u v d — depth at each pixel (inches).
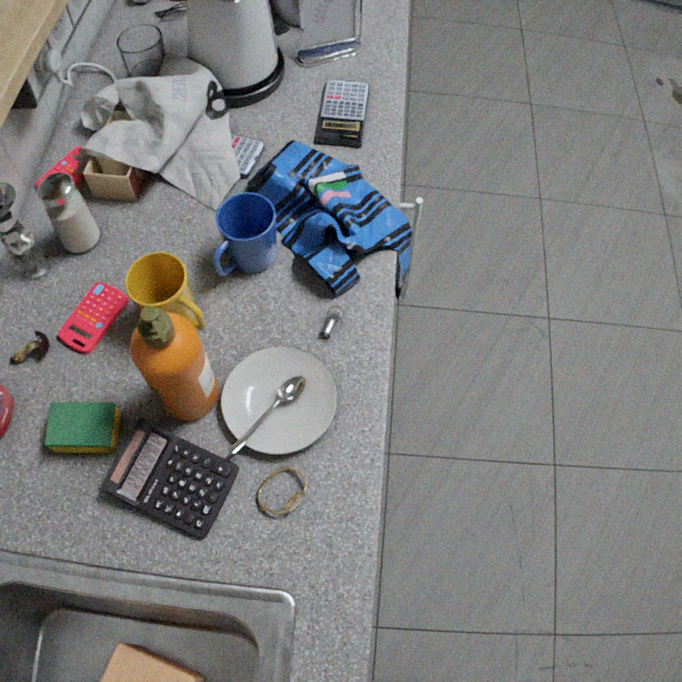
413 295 79.51
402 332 77.41
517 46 99.54
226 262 38.85
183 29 47.91
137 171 39.85
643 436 72.44
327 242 38.16
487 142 90.20
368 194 40.62
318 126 42.99
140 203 40.63
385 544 67.21
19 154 39.26
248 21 39.16
